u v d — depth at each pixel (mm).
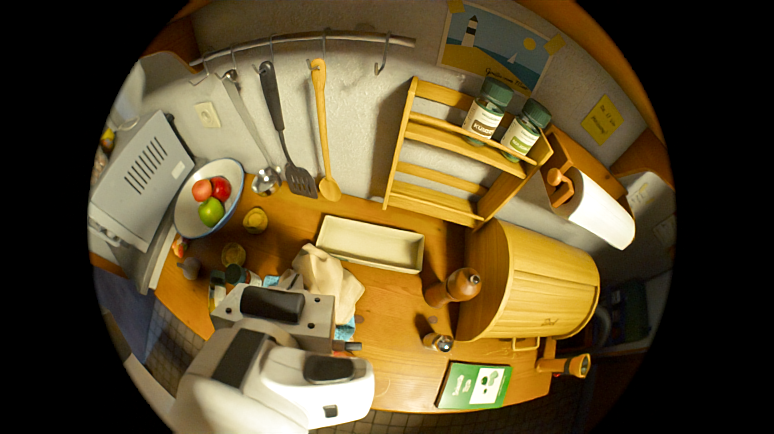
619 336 457
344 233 456
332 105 293
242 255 377
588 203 171
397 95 260
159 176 301
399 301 401
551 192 211
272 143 394
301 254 395
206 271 360
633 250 341
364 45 195
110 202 145
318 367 96
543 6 56
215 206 369
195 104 282
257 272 386
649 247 279
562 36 92
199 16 99
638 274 458
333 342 149
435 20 146
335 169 440
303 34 152
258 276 367
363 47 197
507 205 407
